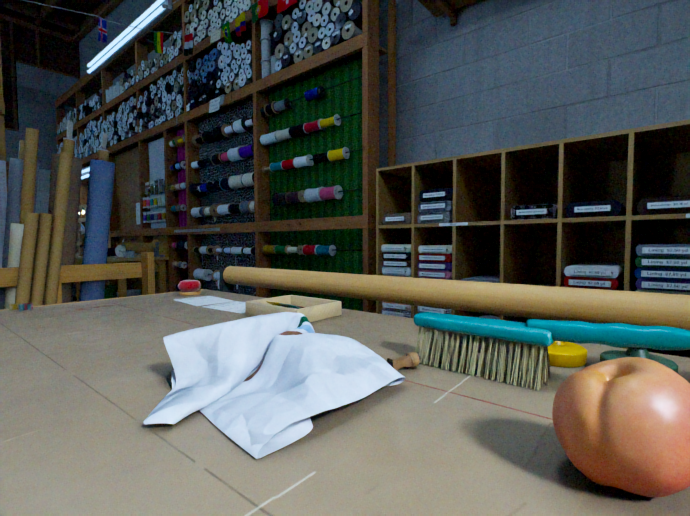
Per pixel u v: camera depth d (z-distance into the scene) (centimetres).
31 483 24.4
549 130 226.2
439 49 268.3
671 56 190.0
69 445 29.0
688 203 142.1
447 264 206.8
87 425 32.1
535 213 176.3
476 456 27.2
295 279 104.1
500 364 41.9
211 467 26.0
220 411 33.0
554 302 63.5
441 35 266.9
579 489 23.6
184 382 39.6
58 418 33.5
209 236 403.0
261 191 330.2
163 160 457.1
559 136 222.9
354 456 27.3
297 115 310.0
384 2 295.7
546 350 40.6
